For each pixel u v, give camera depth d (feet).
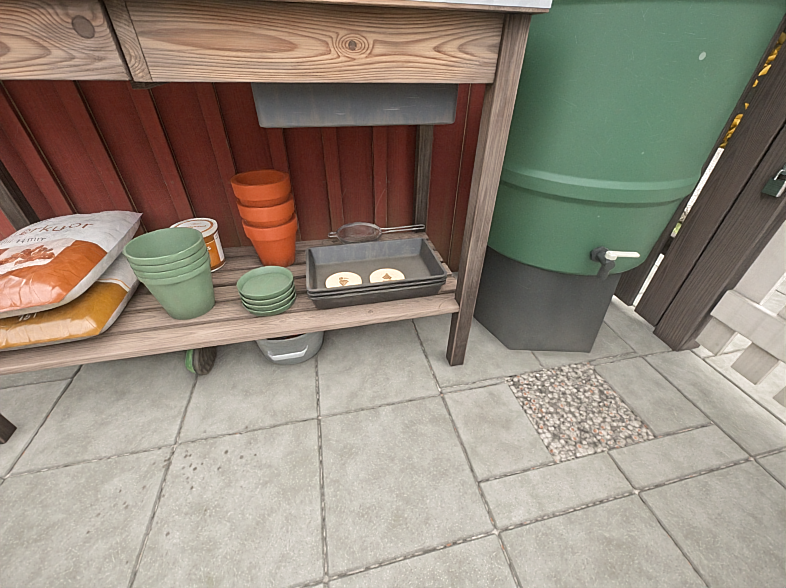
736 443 2.857
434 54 1.858
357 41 1.746
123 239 2.941
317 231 4.182
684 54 1.972
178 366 3.393
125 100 3.033
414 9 1.724
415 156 3.766
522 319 3.446
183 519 2.303
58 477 2.510
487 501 2.437
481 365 3.488
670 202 2.588
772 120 2.702
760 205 2.839
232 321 2.778
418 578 2.073
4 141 3.004
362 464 2.632
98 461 2.611
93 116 3.041
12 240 2.610
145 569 2.081
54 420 2.884
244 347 3.622
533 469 2.637
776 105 2.668
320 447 2.756
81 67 1.545
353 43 1.747
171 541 2.200
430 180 4.137
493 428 2.906
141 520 2.295
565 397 3.210
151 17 1.522
